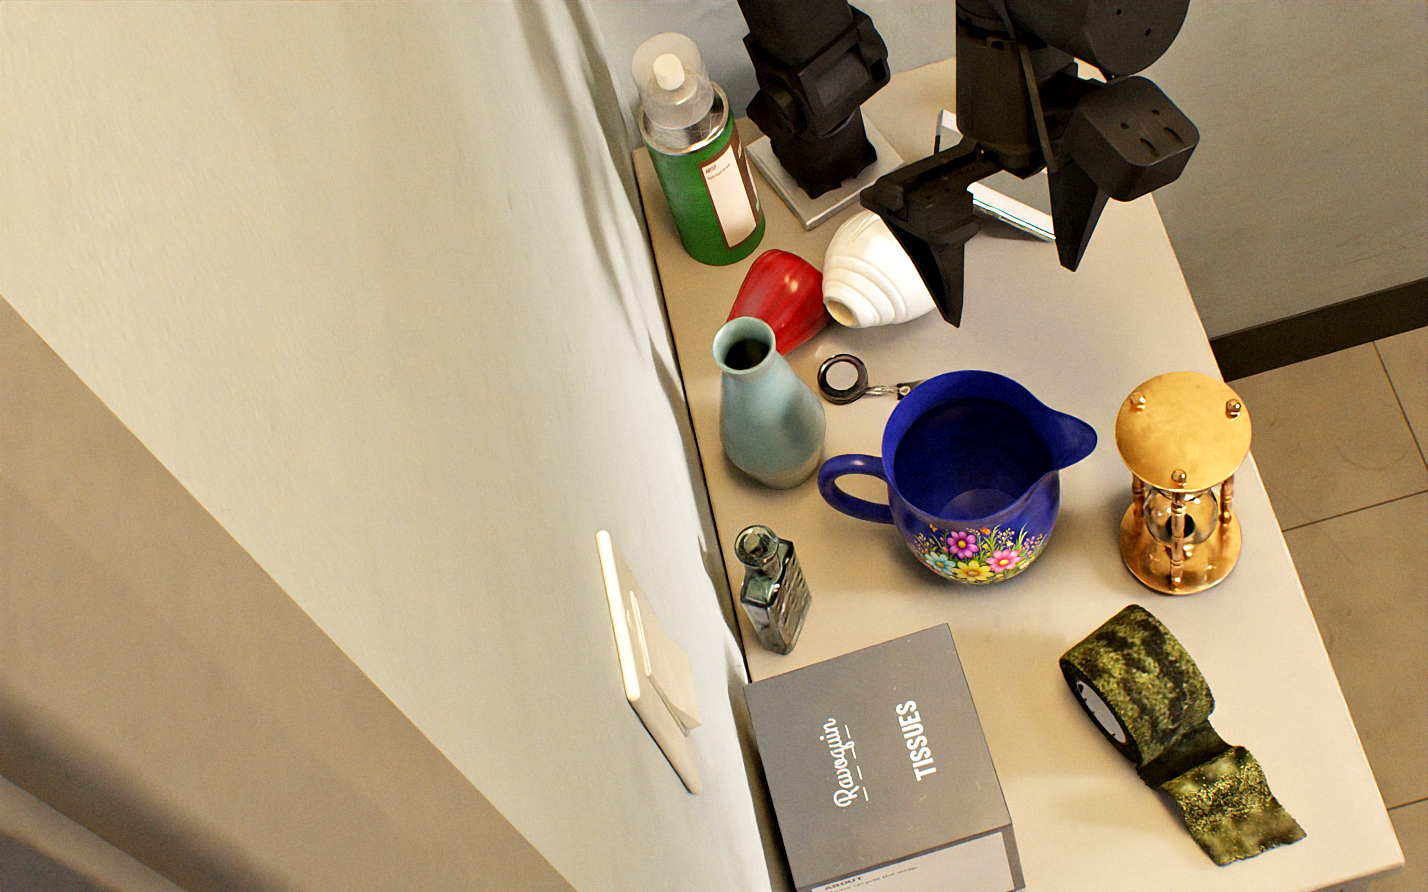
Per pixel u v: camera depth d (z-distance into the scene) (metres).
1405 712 1.912
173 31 0.378
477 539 0.530
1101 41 0.852
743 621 1.209
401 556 0.444
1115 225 1.288
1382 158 1.806
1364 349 2.098
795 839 1.011
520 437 0.640
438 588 0.470
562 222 0.906
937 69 1.373
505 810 0.475
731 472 1.258
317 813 0.298
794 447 1.192
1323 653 1.131
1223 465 1.038
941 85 1.366
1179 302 1.253
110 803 0.241
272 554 0.352
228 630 0.277
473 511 0.535
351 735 0.321
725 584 1.221
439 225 0.600
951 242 0.933
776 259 1.253
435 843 0.353
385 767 0.335
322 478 0.397
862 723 1.033
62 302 0.286
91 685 0.232
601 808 0.601
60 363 0.243
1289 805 1.094
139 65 0.352
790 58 1.196
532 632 0.570
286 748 0.289
